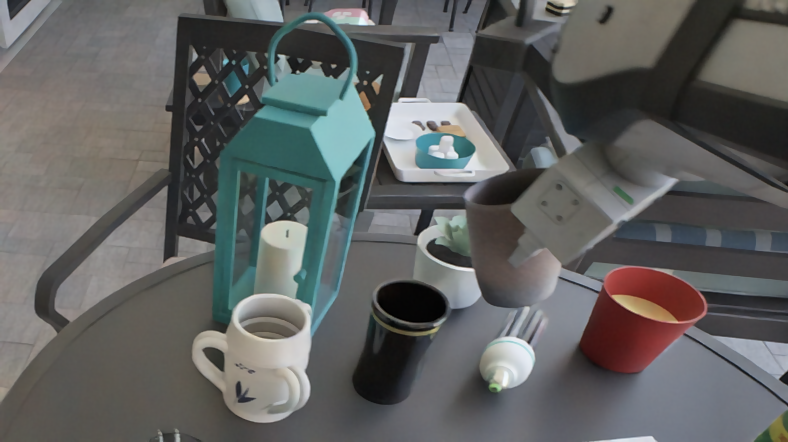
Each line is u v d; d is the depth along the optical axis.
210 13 2.111
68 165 2.683
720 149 0.258
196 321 0.898
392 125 1.765
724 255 1.467
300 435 0.758
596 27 0.286
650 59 0.258
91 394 0.803
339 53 1.207
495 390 0.760
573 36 0.301
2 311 2.037
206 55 1.307
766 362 1.875
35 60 3.476
